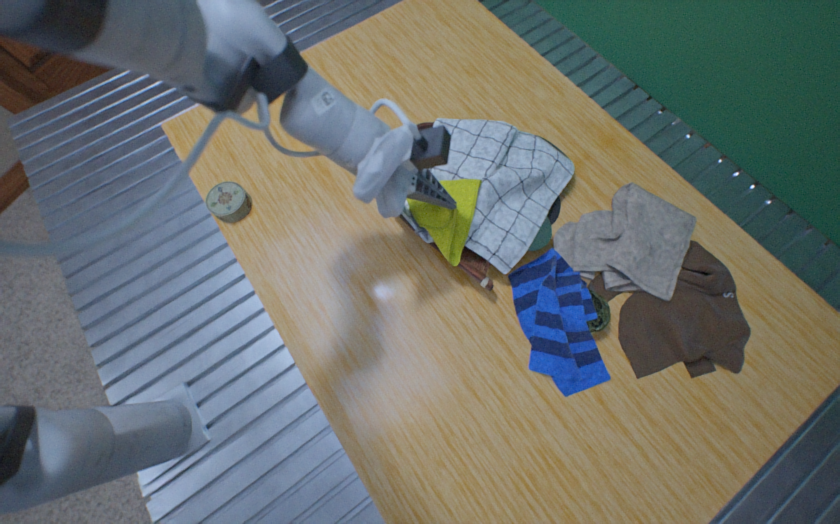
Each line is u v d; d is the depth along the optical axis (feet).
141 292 2.022
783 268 1.984
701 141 2.305
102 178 2.298
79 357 4.542
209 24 0.887
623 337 1.825
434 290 1.980
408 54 2.615
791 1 1.637
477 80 2.513
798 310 1.900
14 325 4.706
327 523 1.615
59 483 1.122
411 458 1.692
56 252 0.647
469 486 1.647
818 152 1.866
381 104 1.283
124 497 3.987
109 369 1.875
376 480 1.663
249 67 0.940
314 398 1.804
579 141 2.312
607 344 1.858
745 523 1.584
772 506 1.636
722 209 2.173
